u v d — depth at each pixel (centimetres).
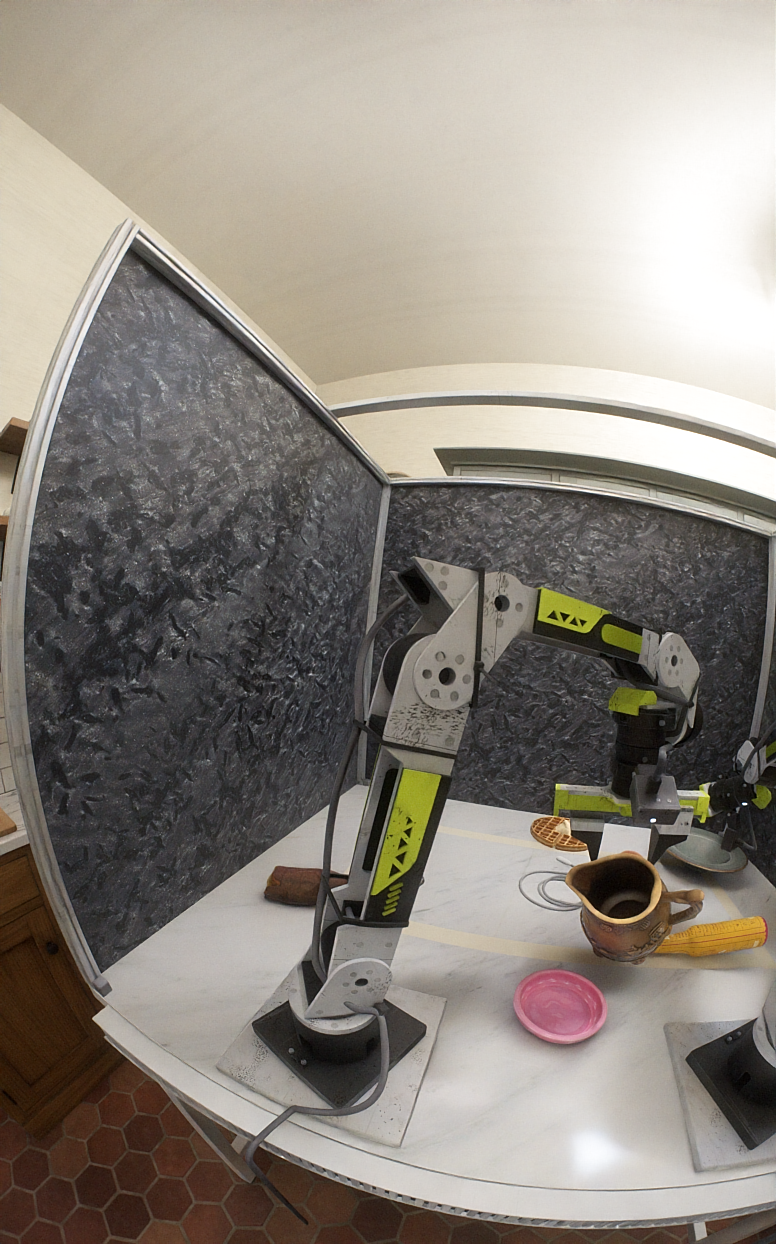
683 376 111.7
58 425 18.0
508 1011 41.0
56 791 28.5
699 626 87.1
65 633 27.4
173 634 43.3
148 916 42.0
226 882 59.8
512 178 35.6
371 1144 22.4
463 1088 29.7
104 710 34.3
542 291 84.6
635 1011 39.4
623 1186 17.1
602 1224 14.8
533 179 34.9
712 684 89.3
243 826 65.0
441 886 69.3
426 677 24.2
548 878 72.6
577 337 108.2
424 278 83.9
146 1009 30.4
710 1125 20.3
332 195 41.9
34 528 20.4
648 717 34.8
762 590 79.5
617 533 87.4
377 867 26.5
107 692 34.4
